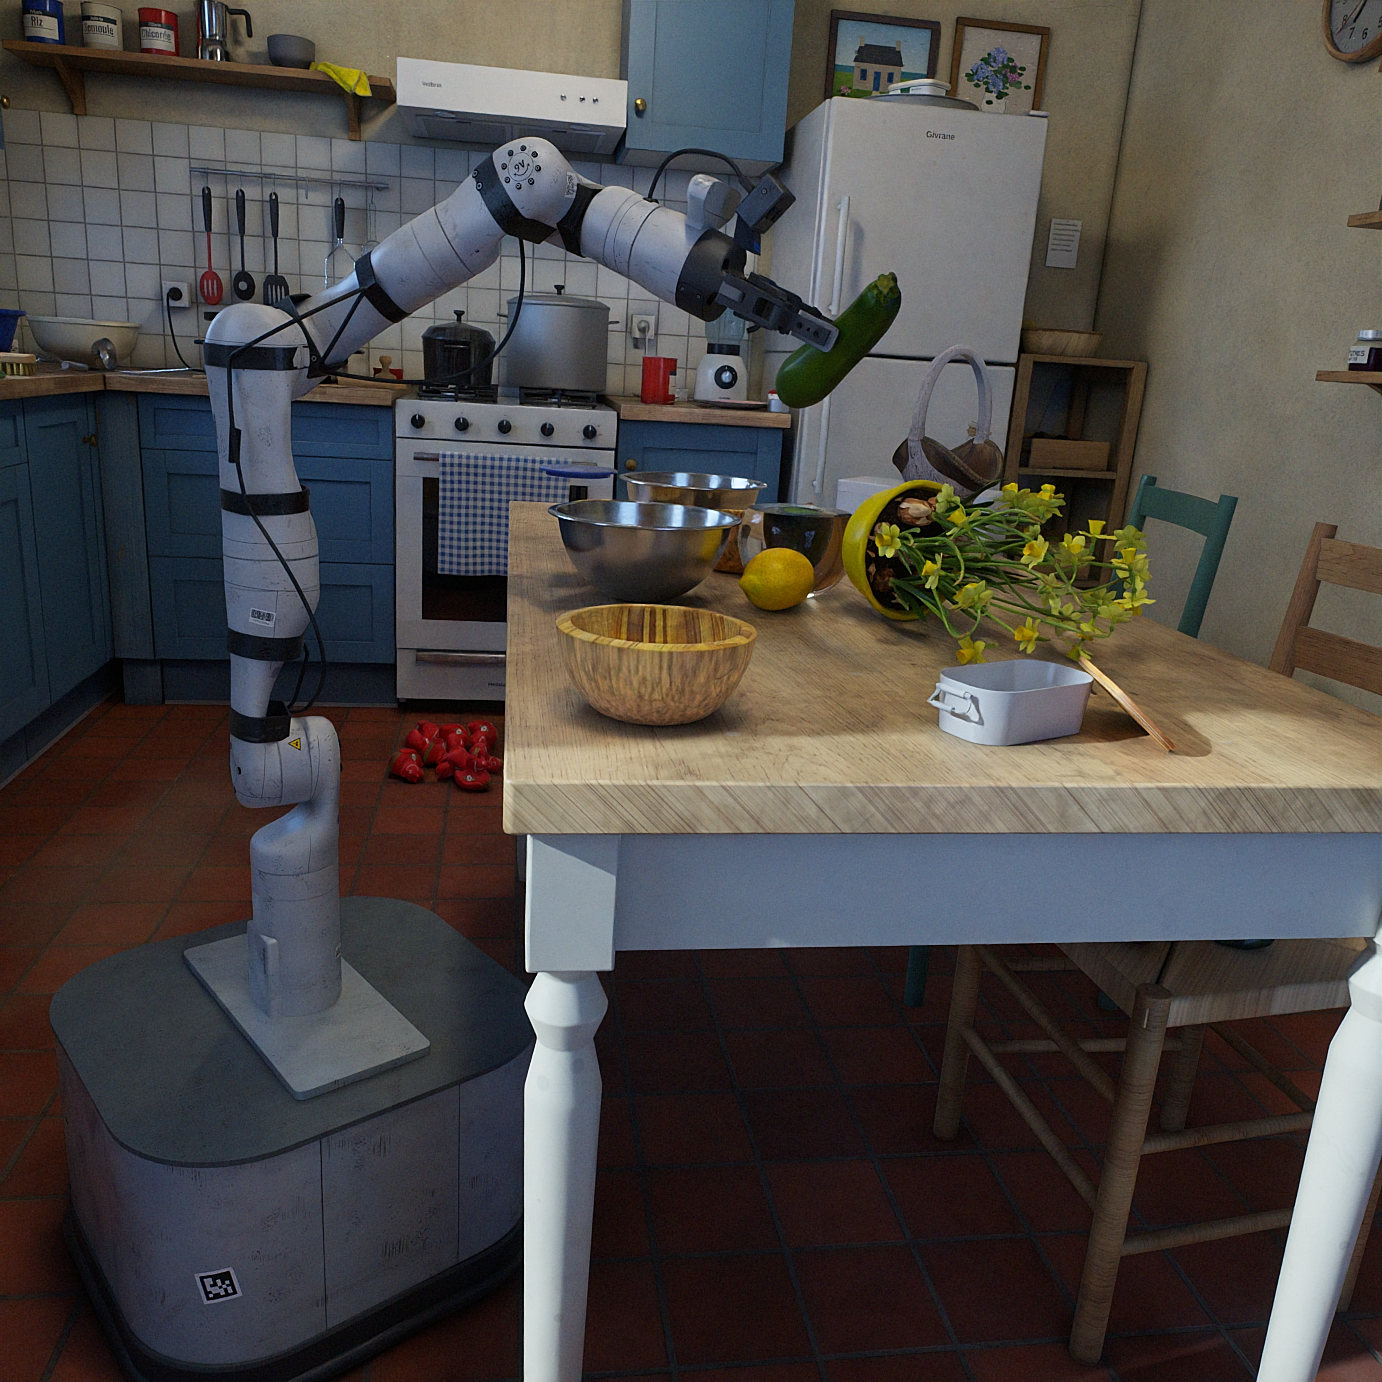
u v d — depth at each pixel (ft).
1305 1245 3.442
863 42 11.676
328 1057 3.981
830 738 2.949
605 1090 5.564
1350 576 4.648
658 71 10.619
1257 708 3.498
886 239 10.167
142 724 10.245
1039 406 13.043
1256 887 3.050
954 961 7.011
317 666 10.965
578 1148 2.901
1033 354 11.531
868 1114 5.512
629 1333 4.188
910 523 4.257
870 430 10.627
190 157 11.072
